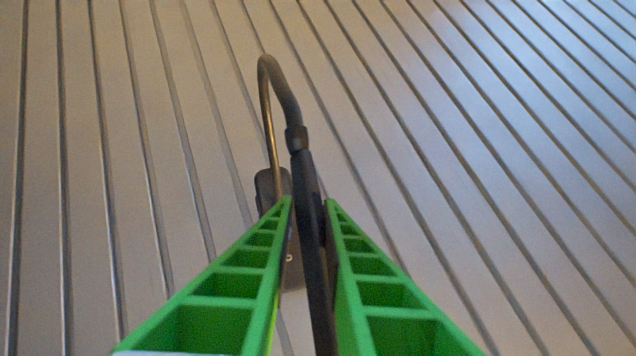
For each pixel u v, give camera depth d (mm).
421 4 631
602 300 386
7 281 359
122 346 56
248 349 57
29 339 333
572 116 512
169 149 449
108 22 564
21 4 575
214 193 420
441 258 403
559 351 352
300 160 149
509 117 505
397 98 513
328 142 467
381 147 471
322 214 145
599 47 595
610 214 433
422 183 442
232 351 72
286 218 131
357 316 69
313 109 494
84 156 437
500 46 595
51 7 575
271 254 96
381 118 492
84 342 334
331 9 620
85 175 424
